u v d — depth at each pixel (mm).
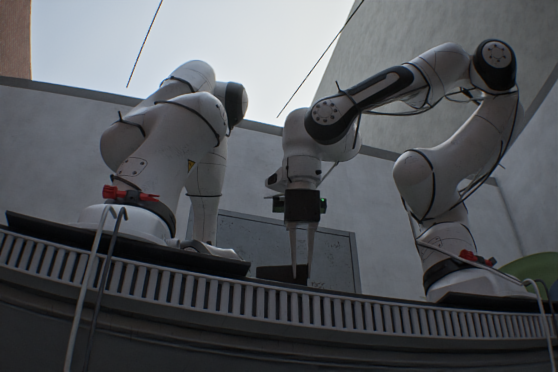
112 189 612
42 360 677
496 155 890
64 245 477
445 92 975
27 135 2294
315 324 465
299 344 487
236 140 2729
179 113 739
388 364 512
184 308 431
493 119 881
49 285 409
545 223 2610
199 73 937
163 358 606
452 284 713
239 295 461
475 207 2958
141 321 448
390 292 2288
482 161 880
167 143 714
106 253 489
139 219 527
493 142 877
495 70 859
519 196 2938
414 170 843
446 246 786
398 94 929
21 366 735
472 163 873
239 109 1074
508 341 527
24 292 420
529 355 564
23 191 2055
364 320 489
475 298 585
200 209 1166
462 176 867
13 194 2023
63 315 426
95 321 355
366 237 2498
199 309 436
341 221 2526
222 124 769
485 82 891
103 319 435
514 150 3074
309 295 488
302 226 2425
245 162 2626
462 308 592
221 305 448
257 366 618
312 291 542
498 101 893
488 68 866
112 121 2551
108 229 478
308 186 985
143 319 452
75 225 477
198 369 635
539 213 2689
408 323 499
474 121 904
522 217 2864
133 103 2701
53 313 424
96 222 507
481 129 884
